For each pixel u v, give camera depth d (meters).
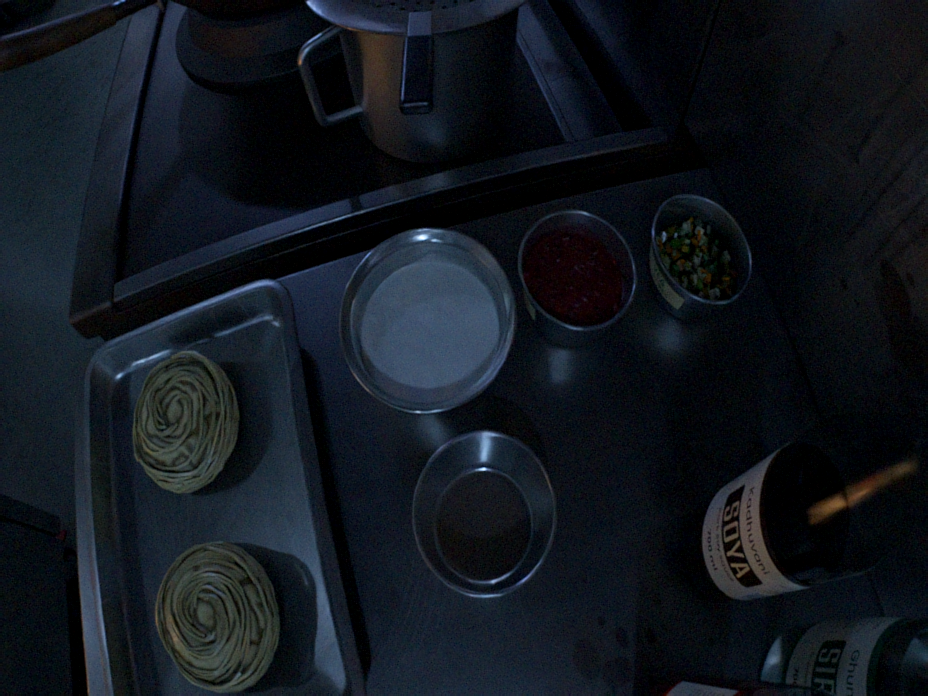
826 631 0.252
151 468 0.343
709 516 0.304
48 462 1.301
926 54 0.211
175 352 0.413
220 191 0.534
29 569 0.919
